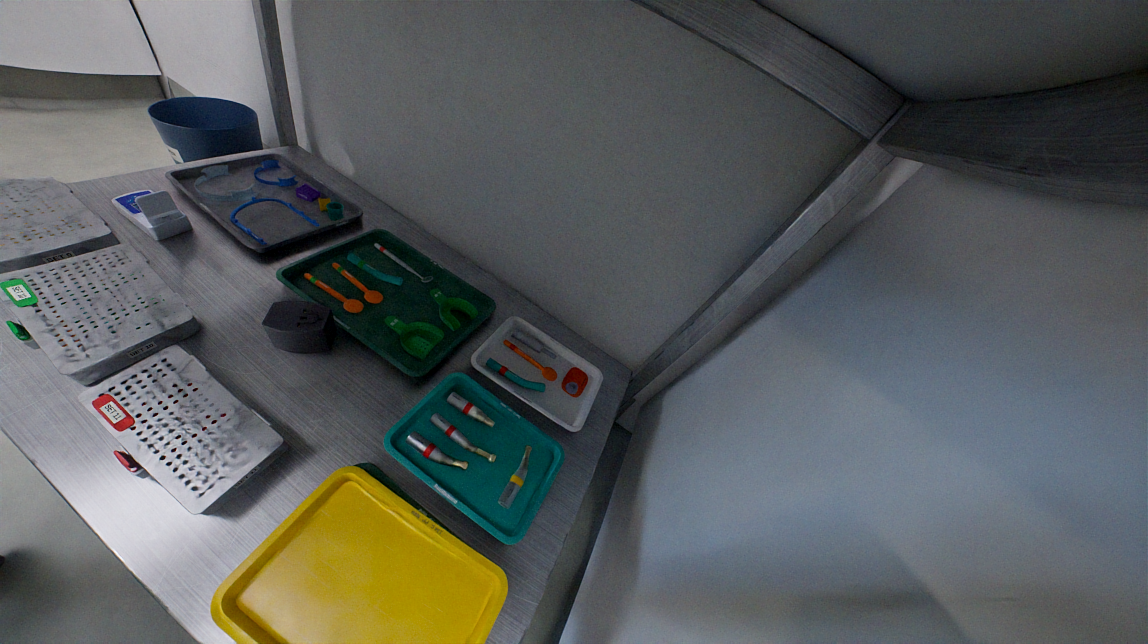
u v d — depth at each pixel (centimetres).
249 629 21.5
